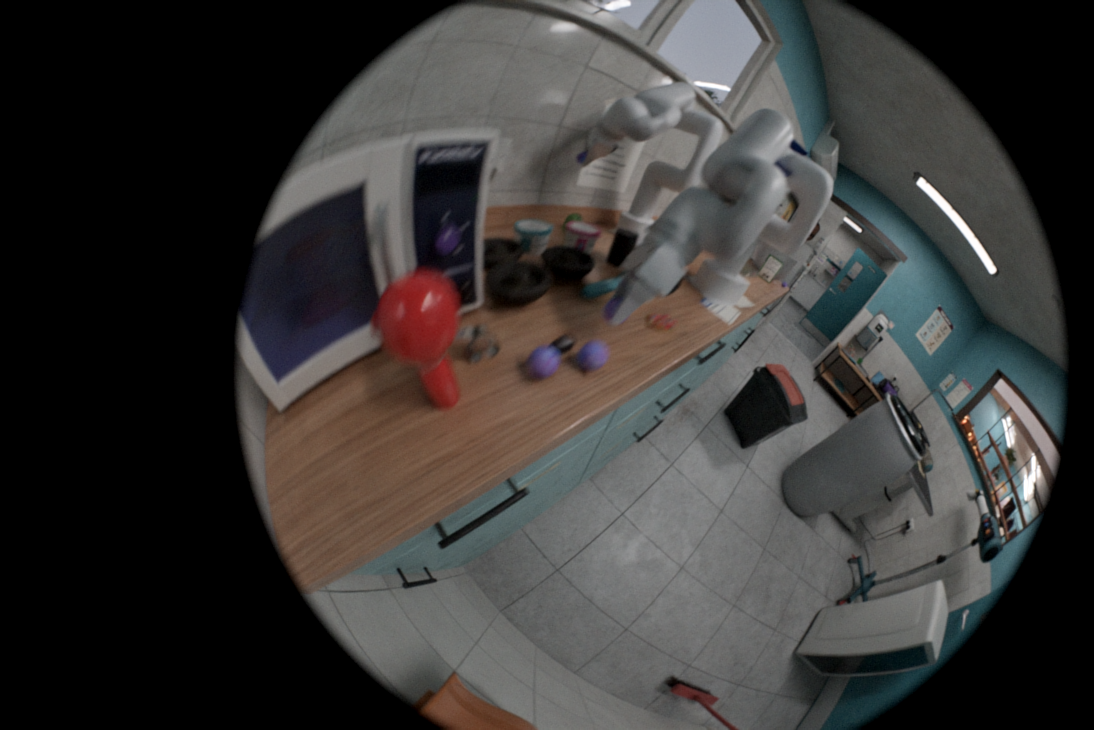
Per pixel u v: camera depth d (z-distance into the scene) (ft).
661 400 2.605
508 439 0.656
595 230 1.651
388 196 0.268
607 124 1.077
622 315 0.995
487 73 0.425
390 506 0.322
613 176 2.049
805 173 0.836
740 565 3.080
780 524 3.892
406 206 0.348
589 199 2.116
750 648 1.870
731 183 0.795
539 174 1.508
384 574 0.376
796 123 2.797
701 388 5.767
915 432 2.506
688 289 1.966
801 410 4.146
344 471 0.259
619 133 1.164
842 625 1.578
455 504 0.475
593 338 1.116
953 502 2.145
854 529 4.078
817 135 3.626
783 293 3.852
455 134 0.300
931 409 5.338
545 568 2.216
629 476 3.647
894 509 4.432
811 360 10.599
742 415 5.027
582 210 2.115
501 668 0.529
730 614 2.371
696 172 1.673
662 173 1.789
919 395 6.583
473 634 0.714
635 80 1.109
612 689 1.080
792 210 6.994
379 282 0.413
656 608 2.267
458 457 0.540
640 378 1.063
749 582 2.865
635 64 0.928
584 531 2.791
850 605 1.912
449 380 0.553
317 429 0.227
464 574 1.562
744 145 0.695
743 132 0.682
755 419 4.683
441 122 0.540
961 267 3.124
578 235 1.554
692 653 1.767
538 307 1.110
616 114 0.992
